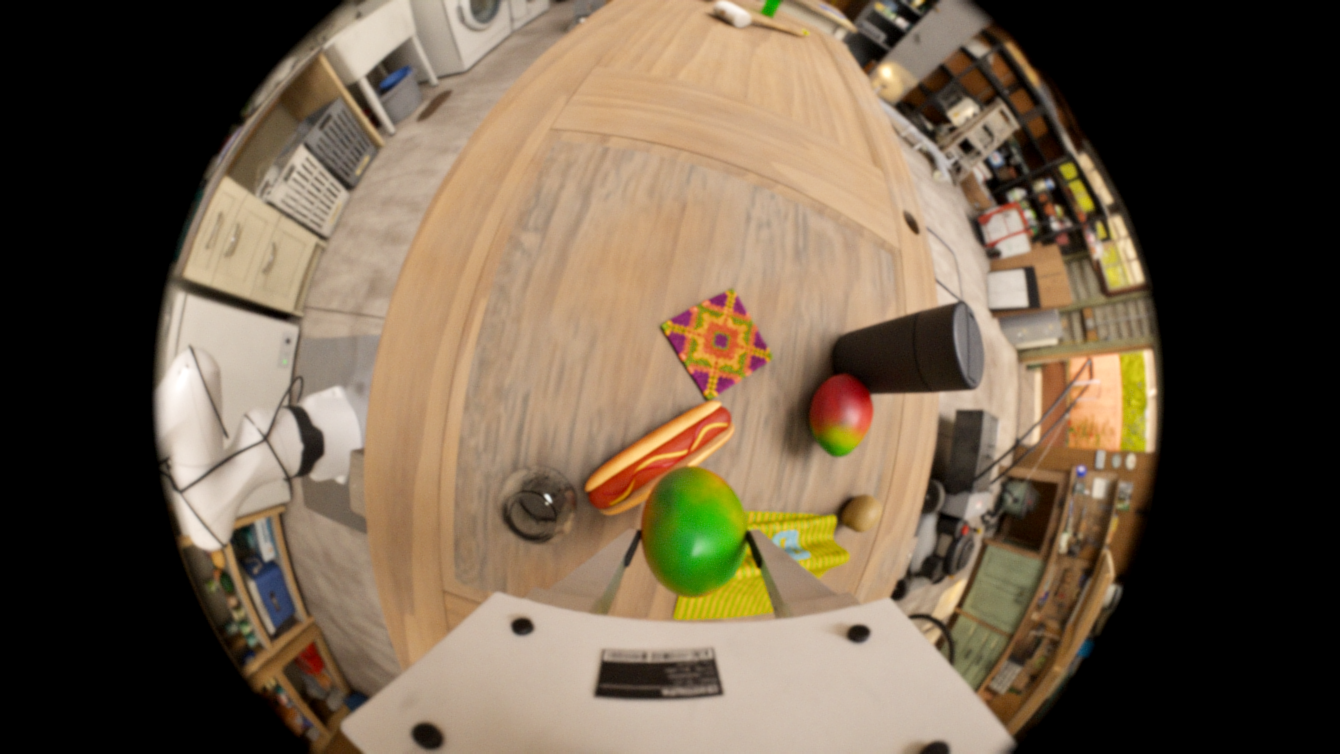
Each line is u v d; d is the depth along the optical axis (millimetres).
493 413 253
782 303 303
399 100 665
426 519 227
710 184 295
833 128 344
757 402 294
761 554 113
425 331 234
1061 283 705
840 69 376
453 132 884
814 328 309
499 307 256
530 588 252
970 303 1420
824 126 339
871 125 358
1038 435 1894
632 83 275
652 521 137
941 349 163
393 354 226
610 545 128
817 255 315
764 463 294
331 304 782
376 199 817
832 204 314
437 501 231
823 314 312
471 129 901
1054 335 1008
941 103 999
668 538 122
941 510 1054
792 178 304
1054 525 693
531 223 262
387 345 225
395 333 227
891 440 324
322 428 273
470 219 242
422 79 777
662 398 279
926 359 180
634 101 274
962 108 812
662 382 279
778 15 377
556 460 262
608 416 271
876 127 361
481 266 244
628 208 279
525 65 939
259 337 450
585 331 269
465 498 245
